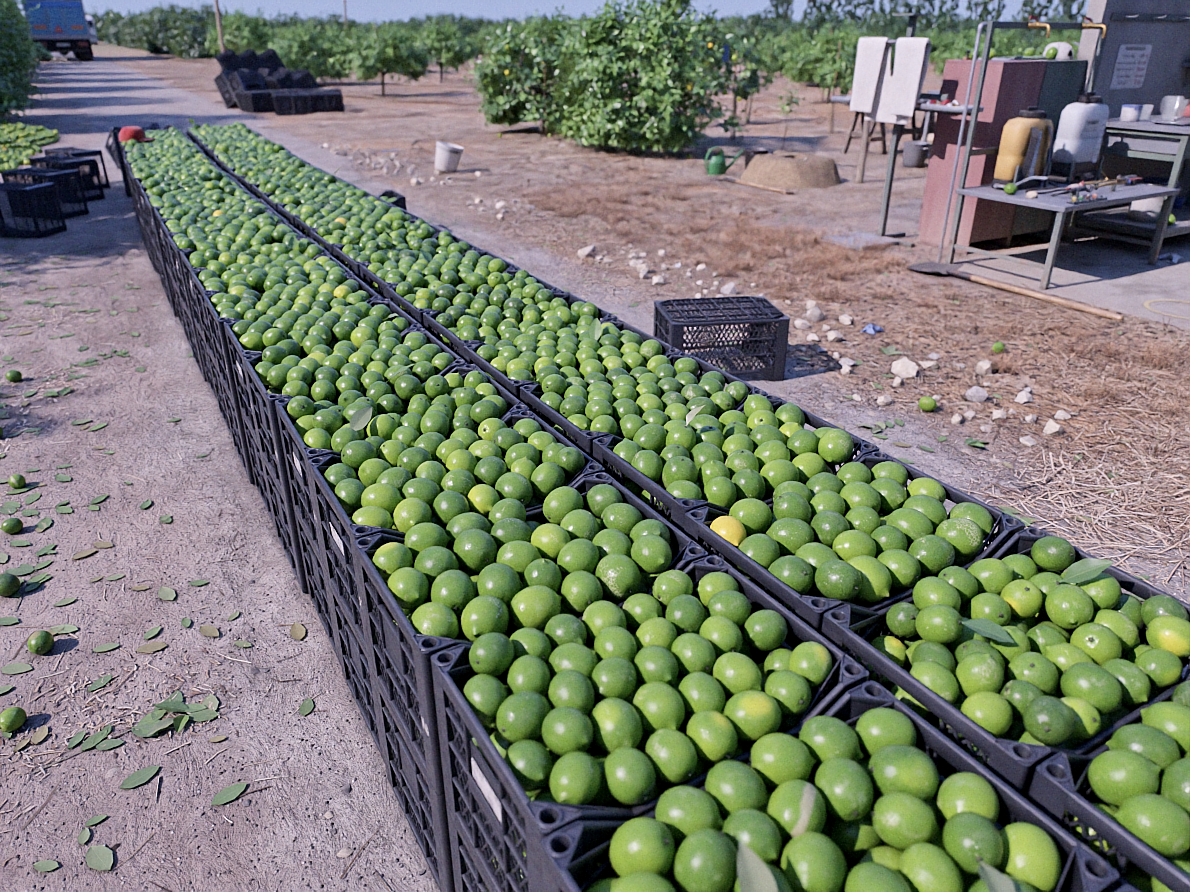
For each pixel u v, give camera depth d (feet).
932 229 20.429
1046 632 4.349
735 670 3.950
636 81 33.080
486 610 4.342
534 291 9.724
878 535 5.062
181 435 10.795
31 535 8.652
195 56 129.953
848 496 5.482
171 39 139.553
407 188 27.743
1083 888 3.003
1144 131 18.933
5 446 10.498
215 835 5.443
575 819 3.257
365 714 6.319
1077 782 3.458
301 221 13.362
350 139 39.898
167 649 7.081
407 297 9.698
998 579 4.742
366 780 5.843
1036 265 17.110
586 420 6.632
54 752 6.052
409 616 4.614
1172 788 3.401
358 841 5.409
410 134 41.707
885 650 4.501
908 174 30.825
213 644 7.140
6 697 6.562
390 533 5.165
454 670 4.023
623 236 21.375
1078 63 19.306
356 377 7.474
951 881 3.000
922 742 4.000
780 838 3.187
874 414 11.460
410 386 7.165
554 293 9.763
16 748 6.077
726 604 4.400
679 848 3.135
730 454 5.989
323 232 12.568
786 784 3.365
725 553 5.020
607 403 6.706
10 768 5.932
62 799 5.692
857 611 4.507
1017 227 20.416
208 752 6.068
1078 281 17.665
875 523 5.214
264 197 15.443
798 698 3.868
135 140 22.137
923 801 3.301
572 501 5.440
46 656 6.989
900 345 14.018
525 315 9.070
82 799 5.693
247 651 7.060
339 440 6.174
